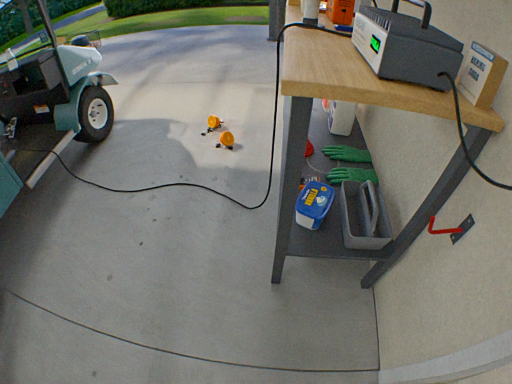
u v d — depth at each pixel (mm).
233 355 870
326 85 389
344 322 947
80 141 1647
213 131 1836
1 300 901
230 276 1098
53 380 705
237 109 2048
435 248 629
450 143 586
